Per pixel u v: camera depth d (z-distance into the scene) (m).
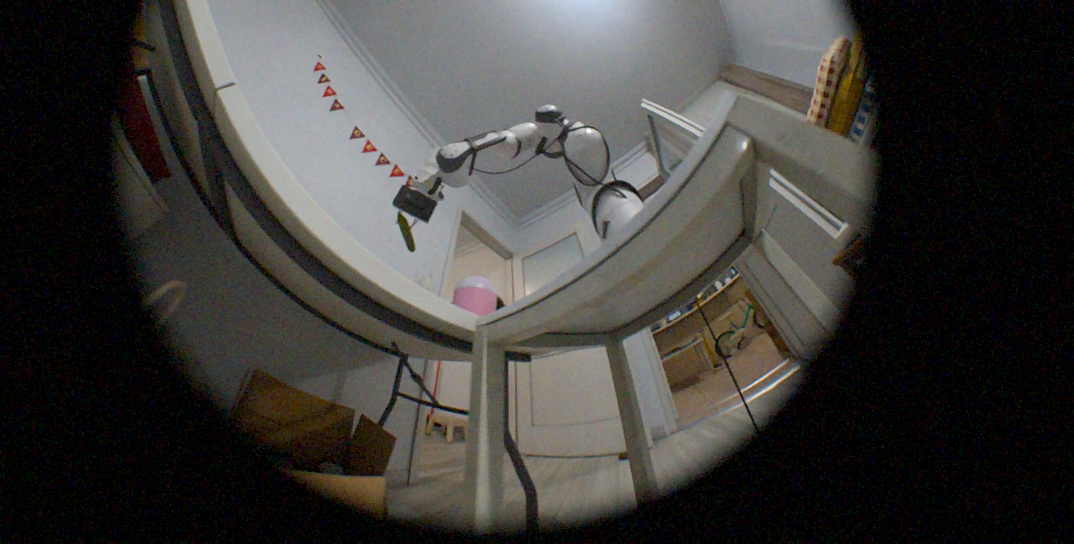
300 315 0.379
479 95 1.944
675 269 0.188
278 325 0.273
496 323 0.217
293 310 0.367
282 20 0.834
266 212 0.154
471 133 2.113
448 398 0.967
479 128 2.088
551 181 2.346
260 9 0.609
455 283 2.449
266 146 0.152
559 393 0.674
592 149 0.438
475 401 0.124
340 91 1.281
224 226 0.217
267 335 0.210
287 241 0.165
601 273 0.150
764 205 0.104
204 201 0.195
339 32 1.530
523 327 0.178
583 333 0.284
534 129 0.824
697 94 1.753
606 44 1.666
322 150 0.940
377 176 1.252
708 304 1.270
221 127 0.106
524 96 1.939
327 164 0.934
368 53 1.719
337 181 0.947
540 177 2.324
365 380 0.371
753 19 0.780
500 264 2.300
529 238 2.368
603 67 1.772
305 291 0.302
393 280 0.229
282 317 0.308
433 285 1.094
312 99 0.997
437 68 1.829
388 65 1.799
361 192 1.066
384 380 0.428
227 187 0.158
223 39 0.346
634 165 2.090
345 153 1.096
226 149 0.118
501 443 0.069
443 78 1.872
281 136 0.701
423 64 1.808
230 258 0.246
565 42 1.693
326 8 1.403
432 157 0.748
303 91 0.940
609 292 0.133
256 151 0.136
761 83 0.850
